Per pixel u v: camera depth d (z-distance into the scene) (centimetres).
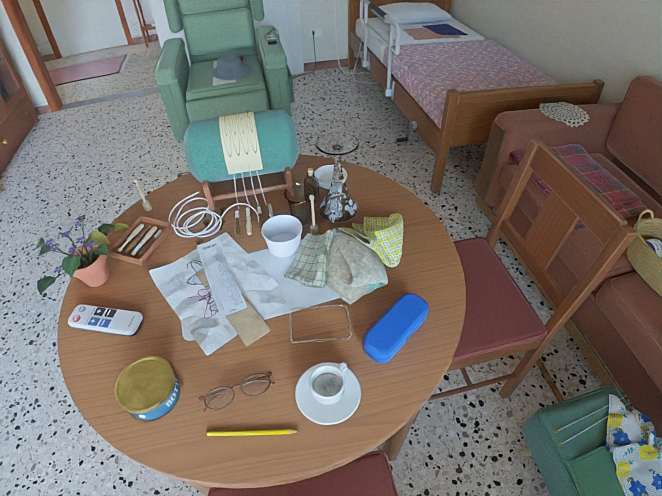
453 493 120.8
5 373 154.4
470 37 286.8
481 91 188.4
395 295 85.5
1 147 262.7
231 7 256.1
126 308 85.3
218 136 98.0
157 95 341.6
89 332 81.0
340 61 363.1
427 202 222.9
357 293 83.7
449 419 138.1
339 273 84.2
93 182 250.4
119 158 269.5
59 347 78.5
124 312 82.4
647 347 110.2
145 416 66.2
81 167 264.3
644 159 155.3
